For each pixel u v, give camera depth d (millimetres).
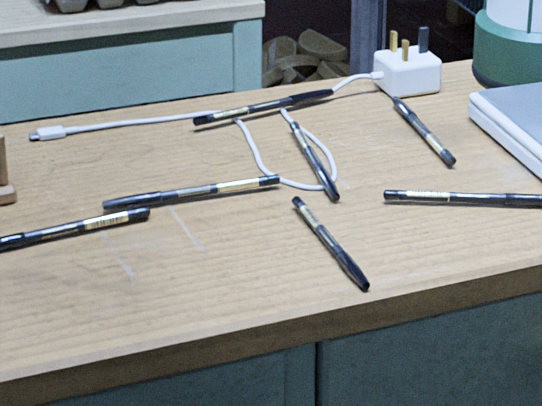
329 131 1172
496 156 1152
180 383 915
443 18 4049
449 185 1100
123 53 1861
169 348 889
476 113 1193
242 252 987
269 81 3267
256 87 1965
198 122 1146
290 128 1156
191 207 1040
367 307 952
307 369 973
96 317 902
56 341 875
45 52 1809
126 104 1892
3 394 845
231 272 963
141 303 920
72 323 894
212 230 1012
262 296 938
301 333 934
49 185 1054
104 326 893
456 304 988
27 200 1031
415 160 1135
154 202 1031
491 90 1200
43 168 1078
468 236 1031
